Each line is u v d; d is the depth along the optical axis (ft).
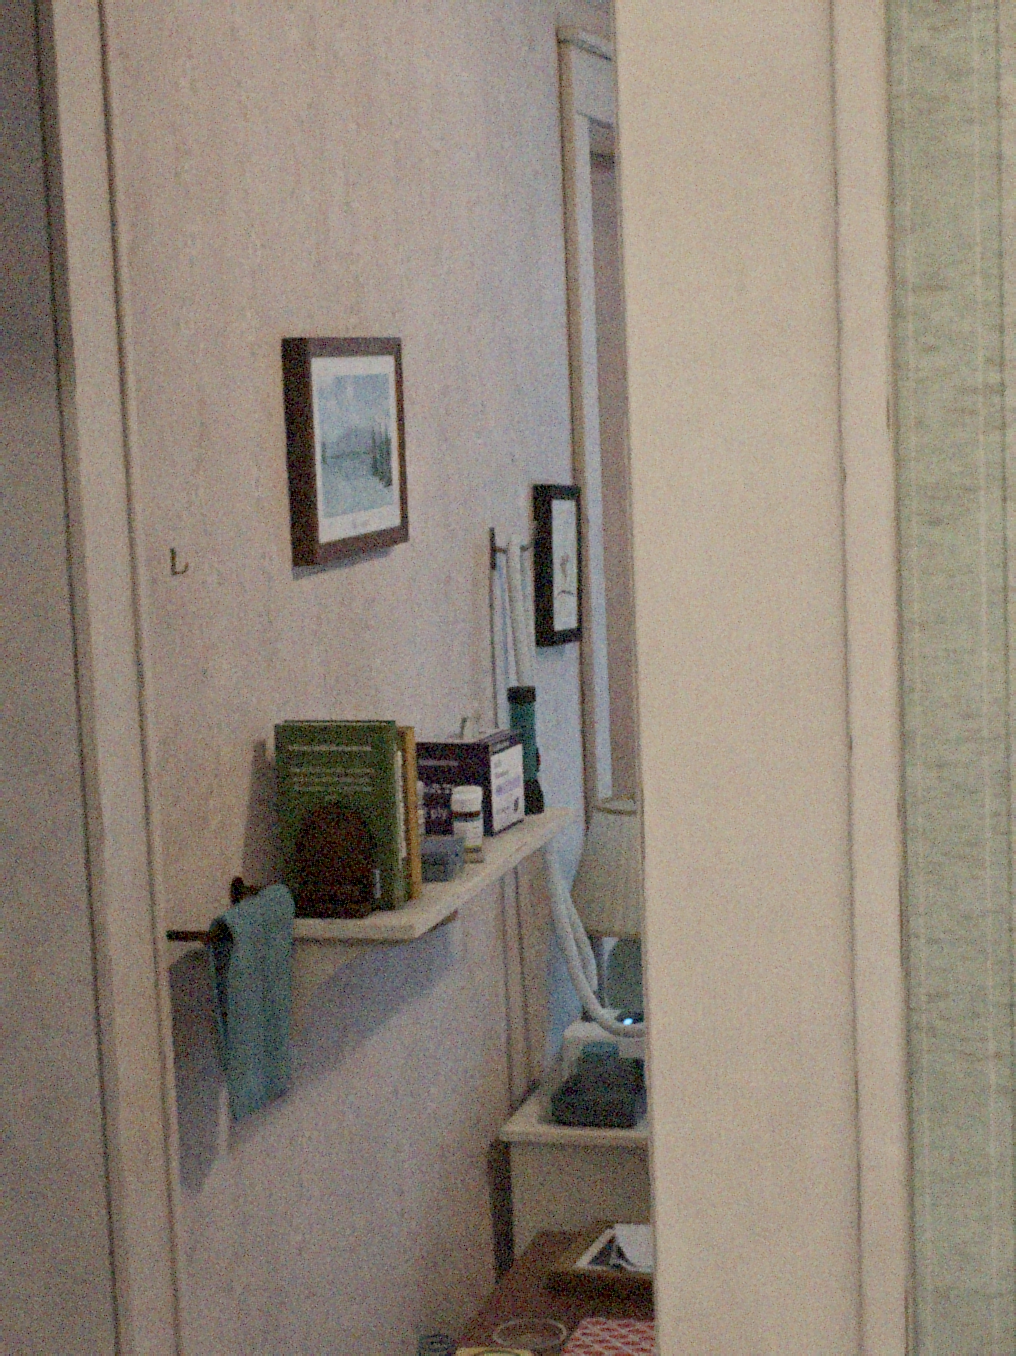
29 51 7.698
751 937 3.870
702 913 3.886
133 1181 8.209
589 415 14.049
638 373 3.804
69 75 7.786
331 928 9.227
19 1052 8.161
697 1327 3.977
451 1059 11.734
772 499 3.772
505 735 10.885
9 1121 8.205
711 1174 3.938
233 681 9.197
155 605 8.535
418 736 11.277
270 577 9.554
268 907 8.829
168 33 8.656
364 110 10.606
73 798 7.988
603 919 13.046
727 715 3.835
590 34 13.837
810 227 3.704
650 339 3.792
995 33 3.652
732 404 3.770
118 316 8.109
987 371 3.718
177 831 8.706
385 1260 10.815
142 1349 8.272
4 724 8.022
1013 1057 3.841
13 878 8.085
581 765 14.085
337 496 10.045
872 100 3.627
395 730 9.332
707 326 3.765
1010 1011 3.833
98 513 7.974
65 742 7.970
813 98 3.678
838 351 3.716
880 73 3.621
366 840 9.310
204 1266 8.920
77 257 7.836
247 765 9.325
